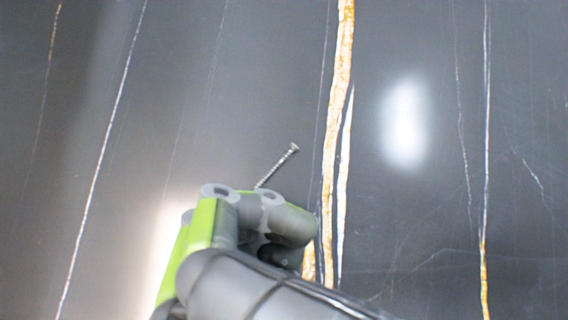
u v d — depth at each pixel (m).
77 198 0.245
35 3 0.272
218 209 0.102
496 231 0.280
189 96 0.271
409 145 0.286
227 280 0.072
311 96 0.284
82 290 0.234
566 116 0.311
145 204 0.250
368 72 0.296
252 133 0.271
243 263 0.076
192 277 0.076
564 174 0.299
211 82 0.276
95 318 0.231
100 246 0.241
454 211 0.279
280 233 0.124
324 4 0.304
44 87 0.259
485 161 0.292
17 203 0.240
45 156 0.249
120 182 0.251
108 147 0.255
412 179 0.280
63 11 0.273
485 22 0.322
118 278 0.238
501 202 0.286
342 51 0.297
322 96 0.286
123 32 0.276
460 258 0.271
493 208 0.284
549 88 0.315
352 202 0.270
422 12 0.316
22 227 0.237
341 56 0.296
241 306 0.069
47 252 0.236
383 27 0.307
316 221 0.125
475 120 0.299
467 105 0.301
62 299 0.231
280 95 0.281
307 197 0.266
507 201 0.287
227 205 0.107
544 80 0.317
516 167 0.294
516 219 0.284
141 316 0.235
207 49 0.282
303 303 0.069
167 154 0.260
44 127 0.253
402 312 0.257
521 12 0.330
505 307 0.268
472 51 0.313
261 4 0.297
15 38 0.264
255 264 0.077
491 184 0.288
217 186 0.119
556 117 0.310
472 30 0.318
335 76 0.291
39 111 0.255
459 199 0.282
